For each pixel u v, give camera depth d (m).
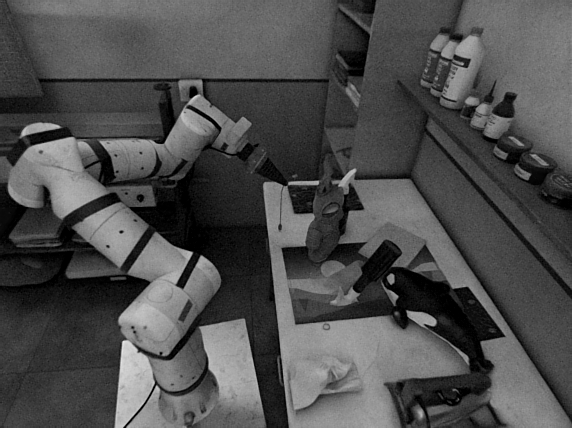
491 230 1.205
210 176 2.376
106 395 1.704
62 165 0.705
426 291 1.097
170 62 1.904
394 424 0.885
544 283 0.994
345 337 1.068
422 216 1.531
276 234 1.404
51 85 1.906
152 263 0.732
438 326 1.038
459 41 1.179
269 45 1.906
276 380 1.798
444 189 1.482
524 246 1.062
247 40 1.879
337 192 1.153
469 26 1.273
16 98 1.926
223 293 2.201
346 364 0.974
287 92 2.078
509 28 1.083
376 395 0.939
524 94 1.038
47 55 1.813
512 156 0.920
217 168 2.343
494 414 0.899
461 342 1.006
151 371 1.016
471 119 1.138
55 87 1.915
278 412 1.681
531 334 1.047
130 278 2.219
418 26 1.342
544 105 0.970
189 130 0.977
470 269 1.306
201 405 0.920
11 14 1.566
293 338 1.058
